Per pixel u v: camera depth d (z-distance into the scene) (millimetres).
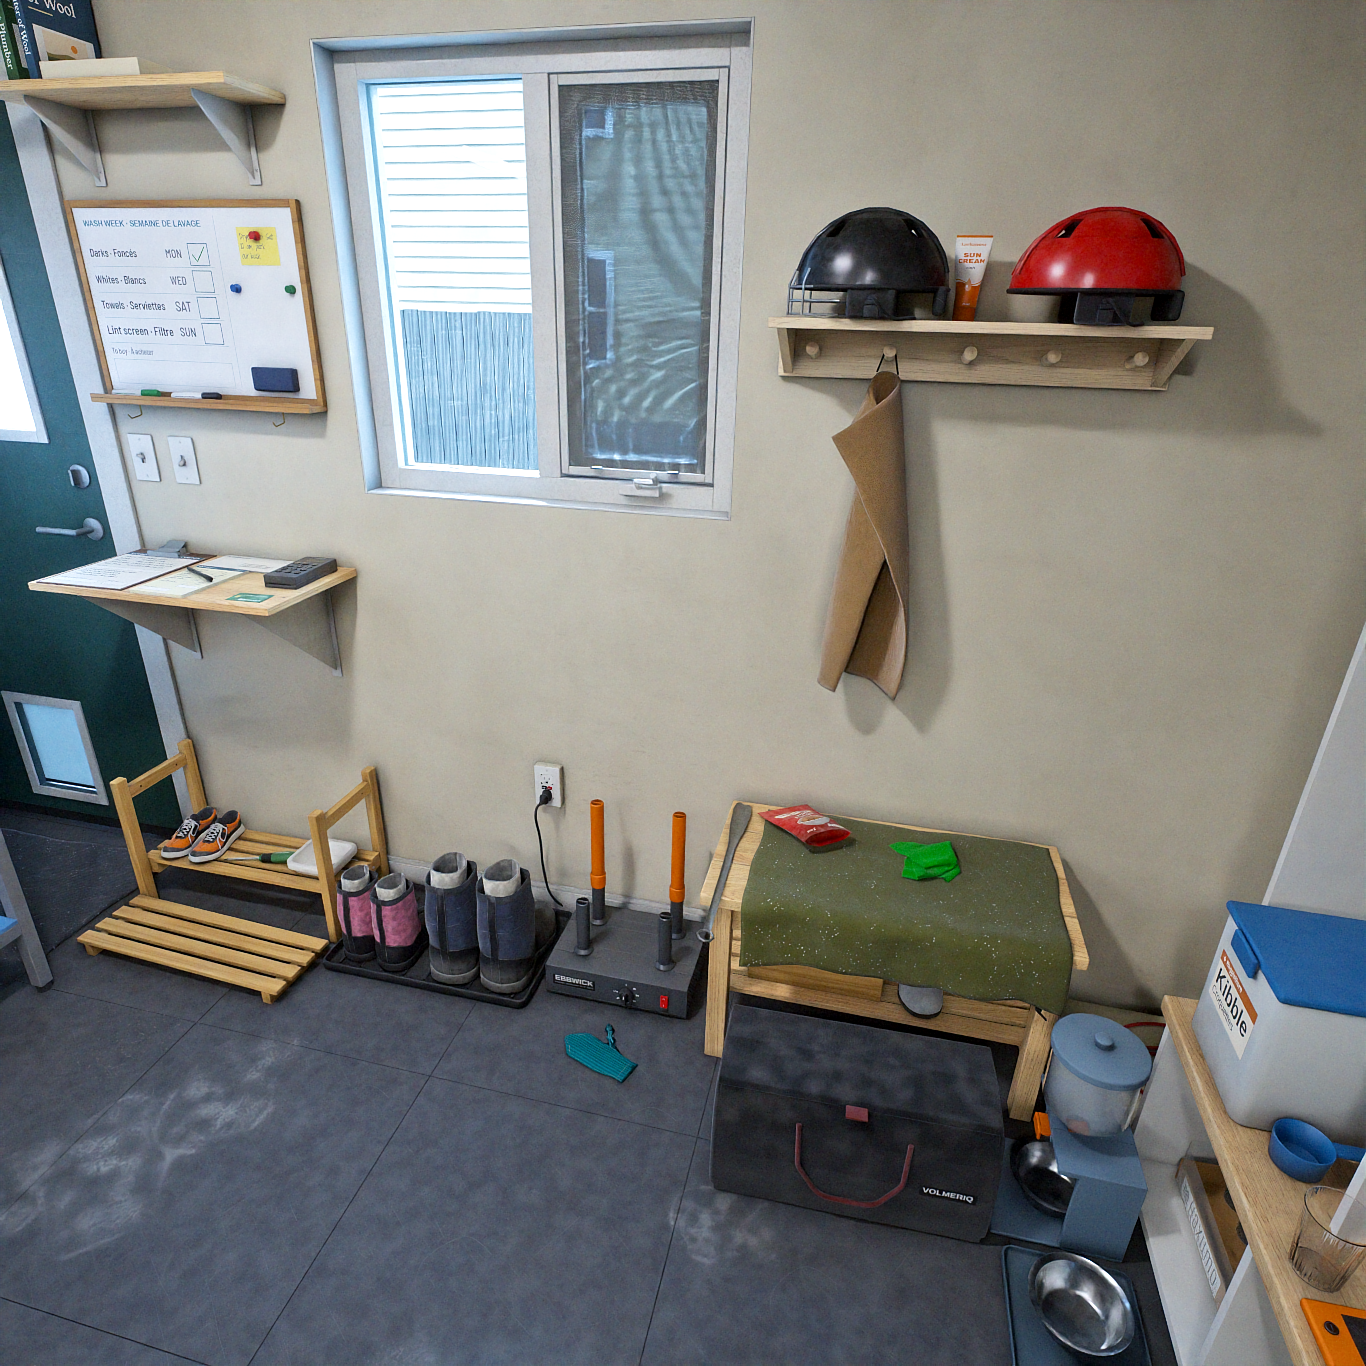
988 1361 1408
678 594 1983
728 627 1985
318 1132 1771
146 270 1969
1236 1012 1317
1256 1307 1216
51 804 2789
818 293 1669
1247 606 1704
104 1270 1509
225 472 2144
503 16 1614
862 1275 1530
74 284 2026
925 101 1510
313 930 2344
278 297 1919
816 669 1974
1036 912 1748
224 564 2148
